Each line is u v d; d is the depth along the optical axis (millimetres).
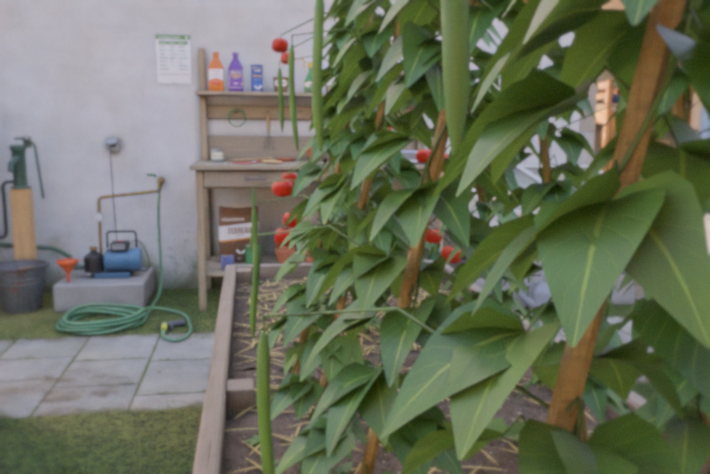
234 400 1451
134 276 4139
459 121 220
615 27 423
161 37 4242
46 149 4246
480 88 405
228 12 4284
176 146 4365
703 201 455
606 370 468
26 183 4059
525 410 1468
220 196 4458
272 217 4534
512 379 346
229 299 2182
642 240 318
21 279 3823
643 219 310
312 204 1098
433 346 394
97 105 4251
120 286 3940
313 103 591
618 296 4172
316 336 1125
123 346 3320
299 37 4375
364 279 717
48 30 4139
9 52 4125
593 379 1173
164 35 4243
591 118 4765
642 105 370
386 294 1921
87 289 3914
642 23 414
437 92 665
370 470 790
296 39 4374
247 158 4263
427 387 380
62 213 4322
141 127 4313
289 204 4537
